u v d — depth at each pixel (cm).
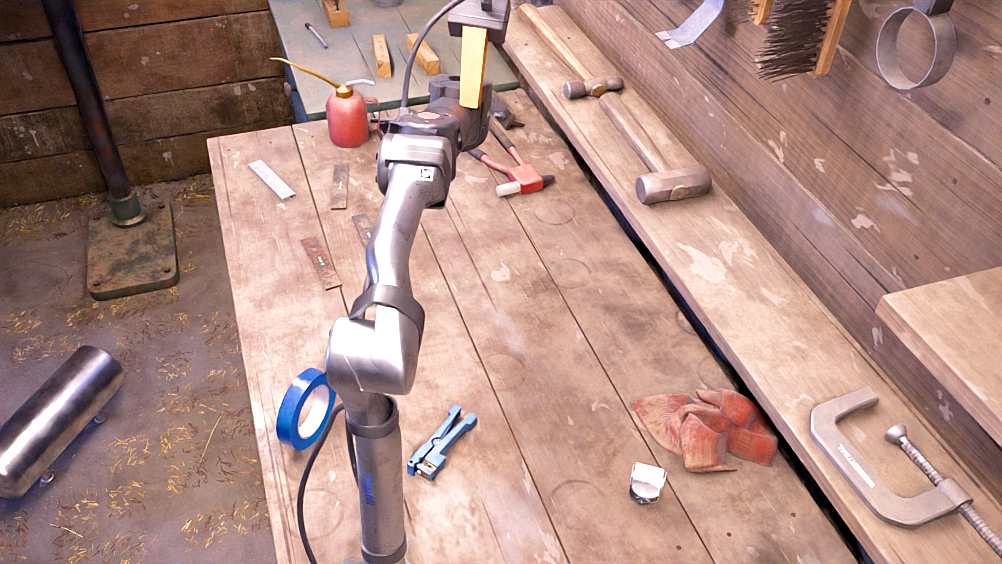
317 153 181.2
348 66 208.7
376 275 75.4
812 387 96.2
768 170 111.8
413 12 230.8
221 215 165.3
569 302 149.0
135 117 302.9
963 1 77.5
